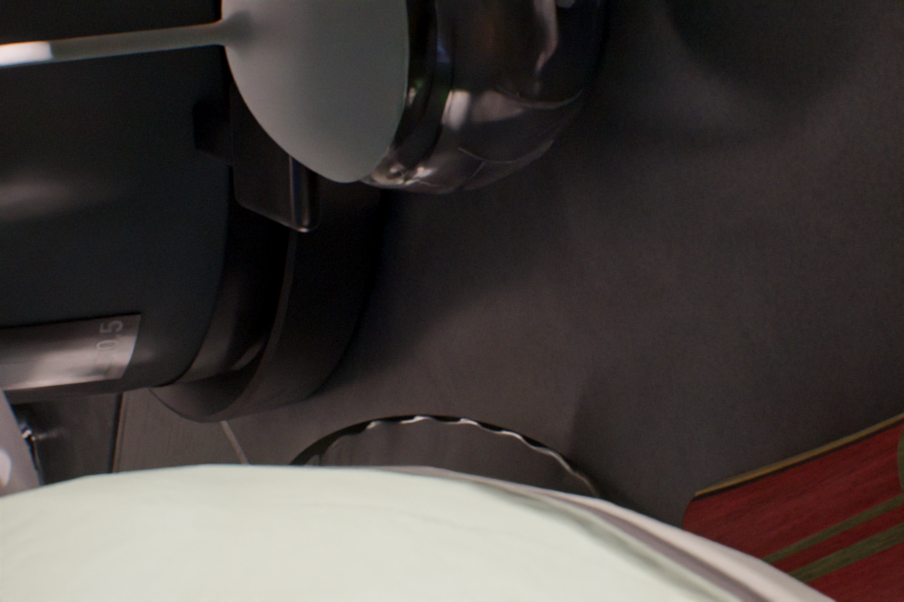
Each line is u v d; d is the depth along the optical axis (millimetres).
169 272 322
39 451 611
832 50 211
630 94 252
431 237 316
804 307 225
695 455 254
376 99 219
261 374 348
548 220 279
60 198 301
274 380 352
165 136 307
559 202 275
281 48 220
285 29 219
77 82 297
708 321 245
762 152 227
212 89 311
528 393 295
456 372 317
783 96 221
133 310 326
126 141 304
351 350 356
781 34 219
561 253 277
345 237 327
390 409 345
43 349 323
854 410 220
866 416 218
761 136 227
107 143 302
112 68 300
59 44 211
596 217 266
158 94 305
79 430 566
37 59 209
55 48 210
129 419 520
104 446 541
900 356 210
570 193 271
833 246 218
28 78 292
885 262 210
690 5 235
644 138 251
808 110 217
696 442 253
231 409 367
